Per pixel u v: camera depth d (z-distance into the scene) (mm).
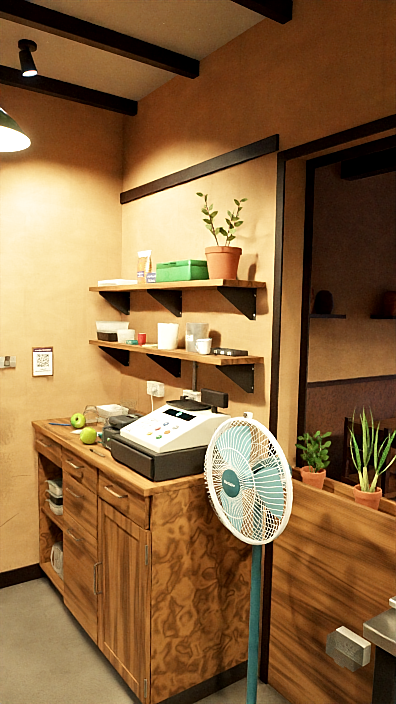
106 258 3009
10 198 2670
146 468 1874
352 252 4269
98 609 2179
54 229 2818
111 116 2956
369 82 1622
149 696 1866
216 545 1990
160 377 2737
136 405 2967
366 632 1018
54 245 2825
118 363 3107
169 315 2645
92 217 2939
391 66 1555
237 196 2175
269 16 1867
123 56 2195
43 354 2827
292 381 2102
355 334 4372
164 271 2254
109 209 2995
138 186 2841
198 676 1990
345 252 4218
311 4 1804
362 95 1645
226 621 2052
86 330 2972
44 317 2825
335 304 4195
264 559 2088
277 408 2009
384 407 4661
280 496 1527
